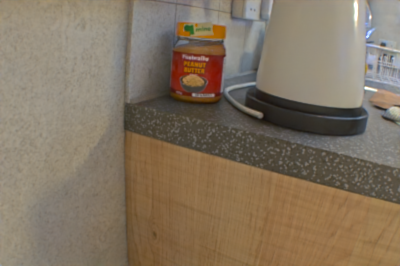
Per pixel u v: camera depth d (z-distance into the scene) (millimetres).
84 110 374
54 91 327
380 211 305
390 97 673
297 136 358
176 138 410
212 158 391
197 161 403
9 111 280
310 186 340
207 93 453
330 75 362
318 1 348
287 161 346
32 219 329
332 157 321
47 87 317
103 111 405
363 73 385
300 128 374
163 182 437
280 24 386
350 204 321
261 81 422
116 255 492
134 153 450
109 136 426
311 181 339
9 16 253
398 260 303
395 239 301
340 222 331
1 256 291
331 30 350
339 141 353
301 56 369
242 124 384
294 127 377
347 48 357
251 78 734
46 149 333
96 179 419
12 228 303
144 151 440
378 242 312
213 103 471
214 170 394
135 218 483
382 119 483
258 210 378
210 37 431
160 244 471
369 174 304
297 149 338
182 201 429
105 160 428
